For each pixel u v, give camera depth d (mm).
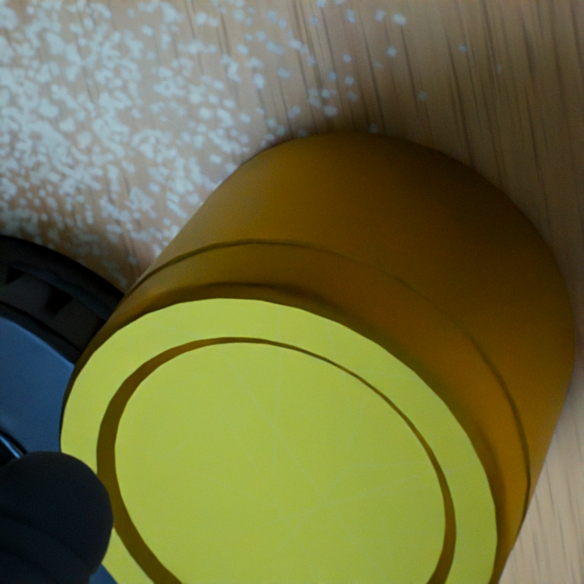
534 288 335
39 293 385
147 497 328
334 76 353
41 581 147
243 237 311
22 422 390
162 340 303
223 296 294
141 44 364
